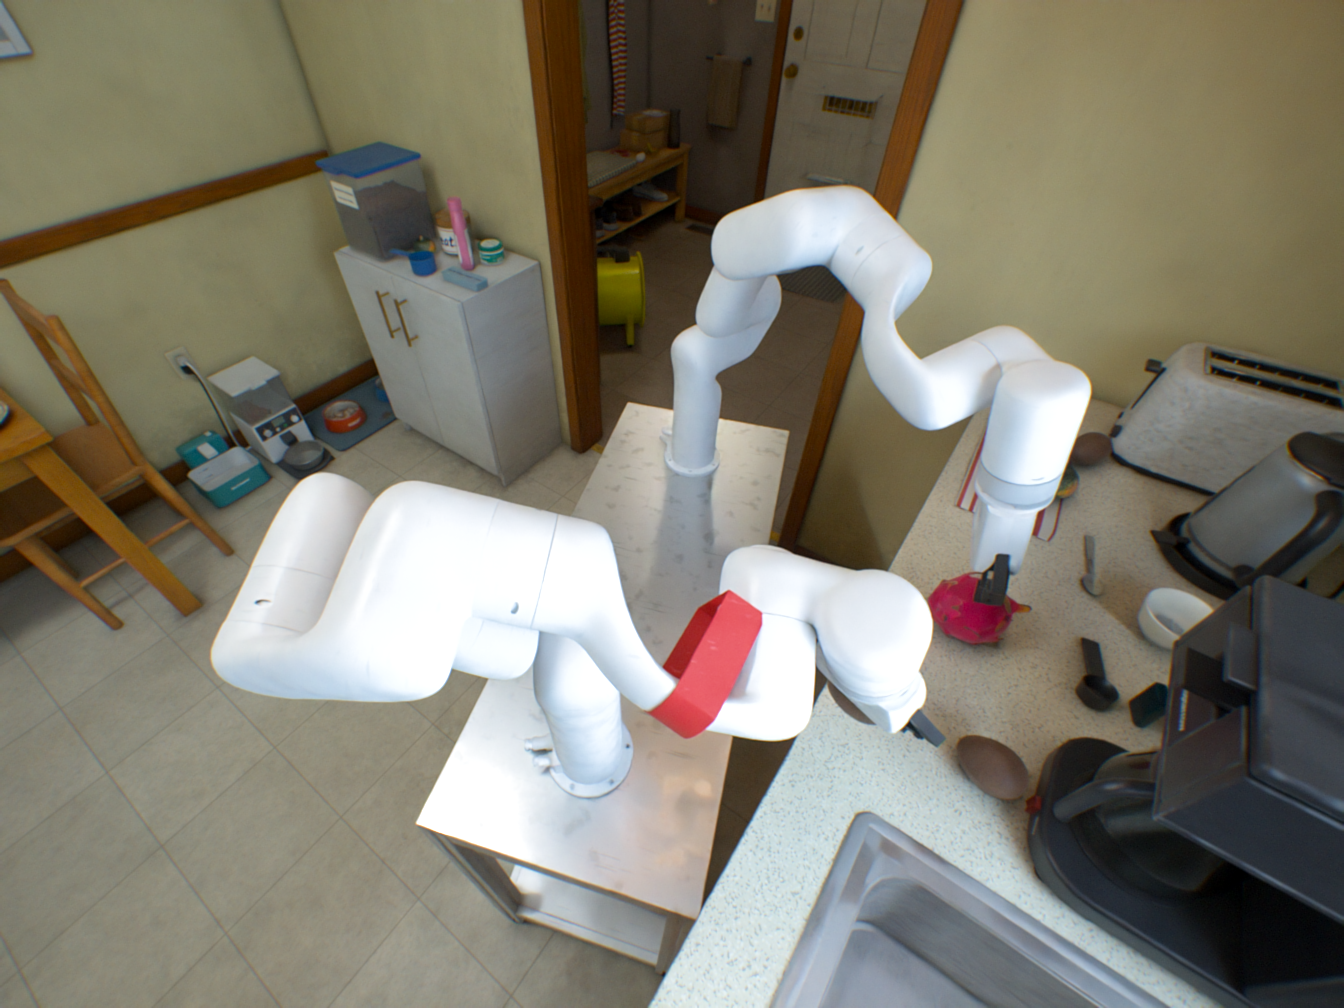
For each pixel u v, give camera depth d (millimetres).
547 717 695
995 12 967
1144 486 1040
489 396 2021
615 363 2927
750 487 1234
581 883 757
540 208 1801
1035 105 1005
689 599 1041
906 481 1610
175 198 1930
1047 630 839
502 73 1593
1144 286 1063
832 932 595
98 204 1798
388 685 346
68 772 1580
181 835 1477
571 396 2255
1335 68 805
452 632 371
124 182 1824
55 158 1684
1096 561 925
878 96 3113
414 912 1369
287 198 2212
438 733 1656
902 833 656
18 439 1376
